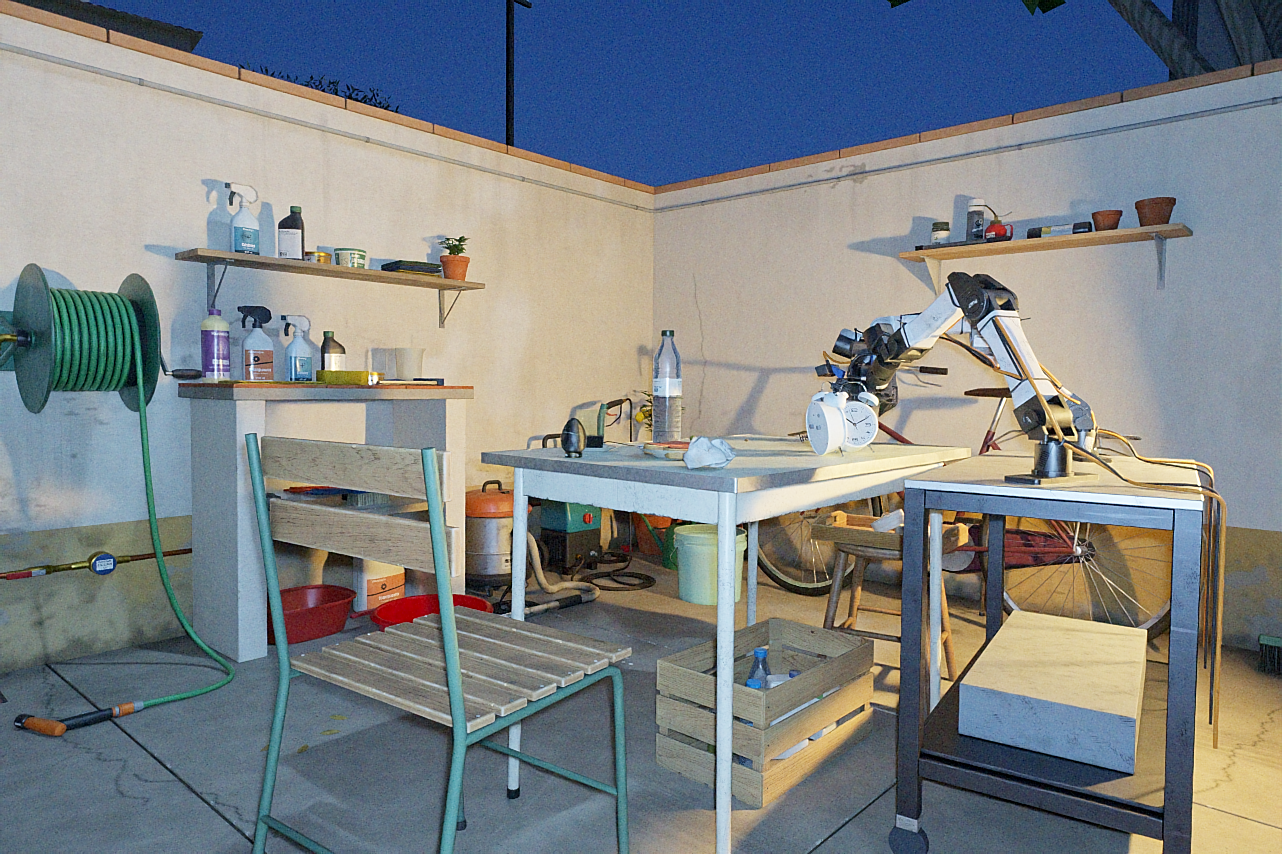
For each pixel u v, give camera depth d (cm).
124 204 270.3
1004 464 184.4
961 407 351.1
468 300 371.9
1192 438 296.9
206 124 287.8
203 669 255.2
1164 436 302.5
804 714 185.3
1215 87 290.0
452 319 365.9
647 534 429.4
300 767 191.2
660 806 174.9
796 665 224.8
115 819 168.7
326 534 122.4
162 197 278.4
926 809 175.4
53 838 161.9
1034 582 333.6
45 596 258.7
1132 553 310.3
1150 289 304.2
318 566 324.1
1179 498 130.2
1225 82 288.1
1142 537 308.0
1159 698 181.6
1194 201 294.7
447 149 360.6
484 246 377.3
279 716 132.6
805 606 334.4
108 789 180.9
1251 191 284.0
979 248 324.8
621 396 449.4
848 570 338.4
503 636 144.7
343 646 140.3
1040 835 166.1
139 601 278.1
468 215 370.1
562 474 165.7
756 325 419.2
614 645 139.7
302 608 305.8
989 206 341.3
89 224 263.4
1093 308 316.7
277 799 176.7
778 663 227.9
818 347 395.9
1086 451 147.3
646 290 461.2
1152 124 300.8
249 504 261.3
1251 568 286.7
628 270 449.5
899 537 228.7
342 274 313.7
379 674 127.6
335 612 288.9
